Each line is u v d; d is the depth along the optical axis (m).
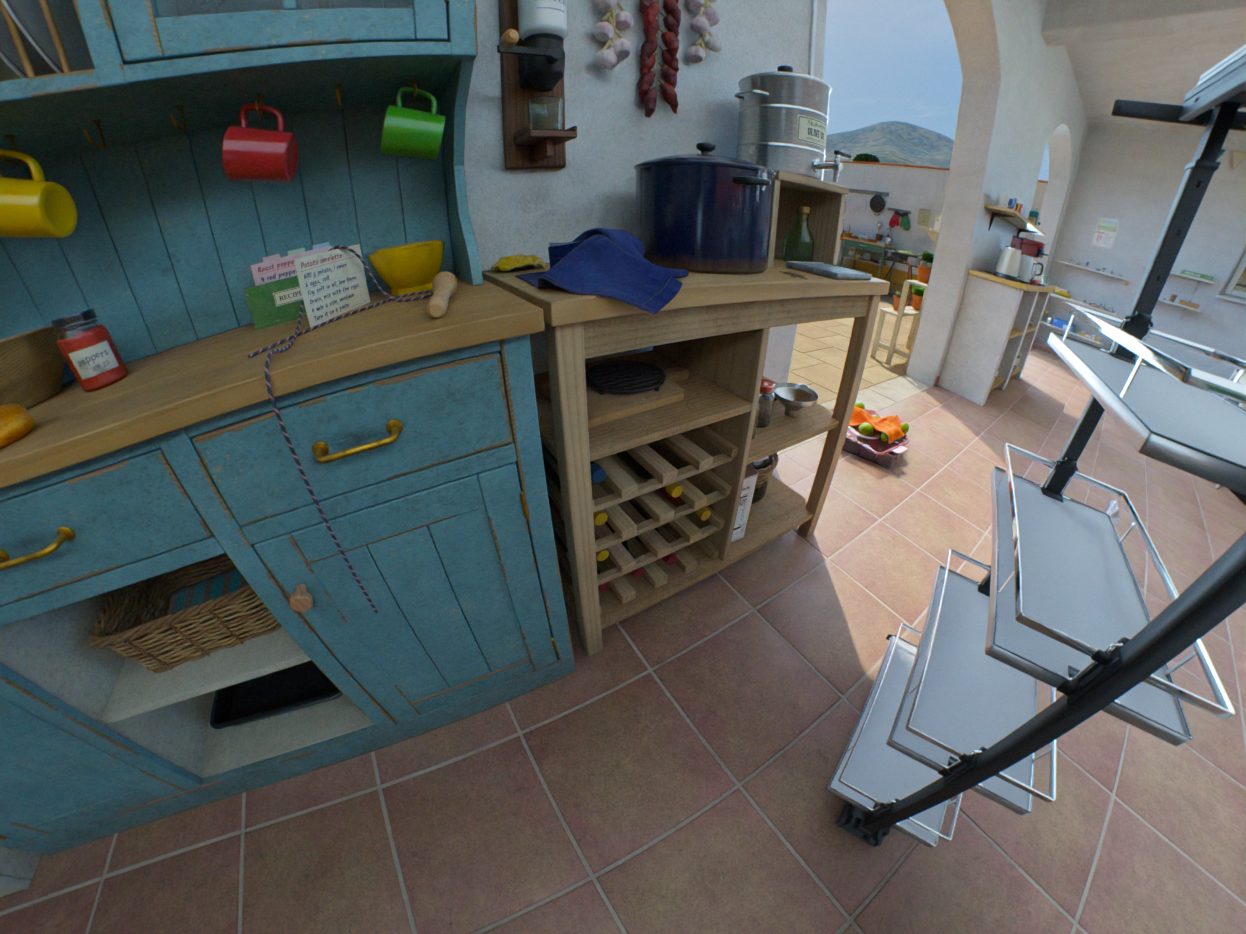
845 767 0.613
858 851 0.576
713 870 0.584
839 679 0.929
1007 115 1.644
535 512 0.668
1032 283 2.159
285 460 0.418
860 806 0.585
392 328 0.455
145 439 0.294
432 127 0.488
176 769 0.487
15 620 0.261
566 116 0.753
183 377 0.374
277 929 0.409
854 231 6.171
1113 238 2.938
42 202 0.250
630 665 1.002
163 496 0.339
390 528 0.542
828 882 0.536
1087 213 3.088
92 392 0.368
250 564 0.440
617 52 0.684
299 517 0.458
